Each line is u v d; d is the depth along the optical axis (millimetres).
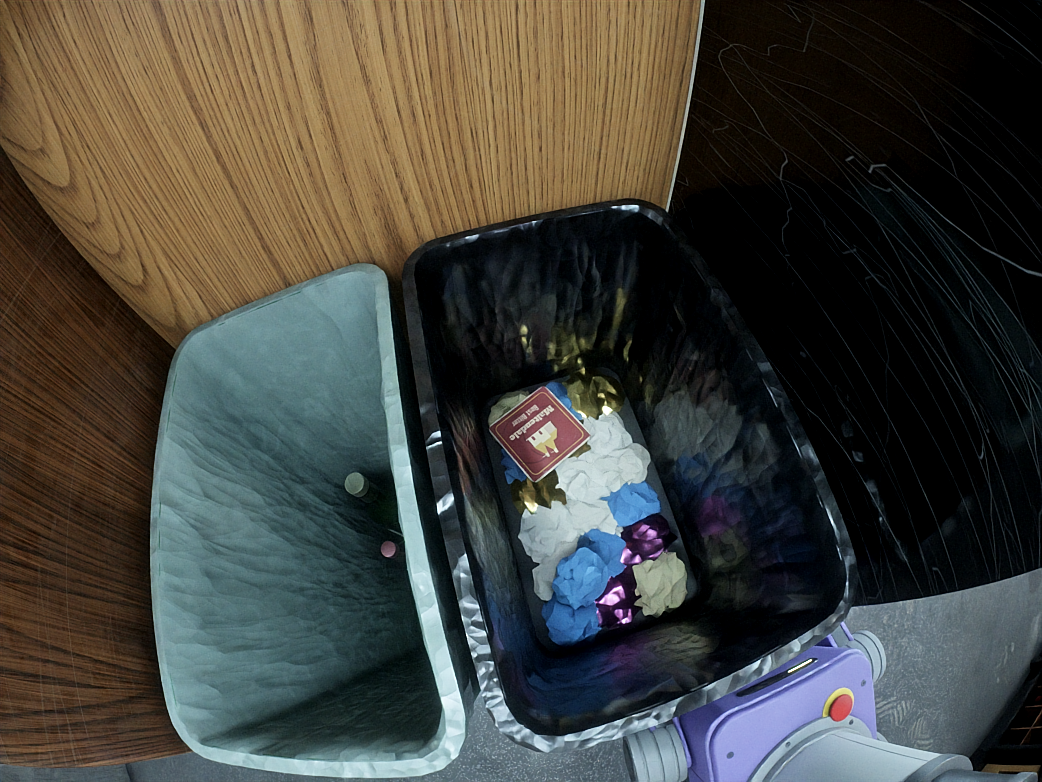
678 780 313
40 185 125
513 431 505
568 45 208
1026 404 73
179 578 229
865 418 186
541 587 427
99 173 156
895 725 449
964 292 100
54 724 63
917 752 126
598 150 291
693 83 239
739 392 279
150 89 134
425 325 292
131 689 147
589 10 186
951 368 117
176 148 179
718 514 348
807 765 215
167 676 174
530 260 366
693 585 418
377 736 200
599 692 218
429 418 254
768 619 228
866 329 172
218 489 318
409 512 227
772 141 193
